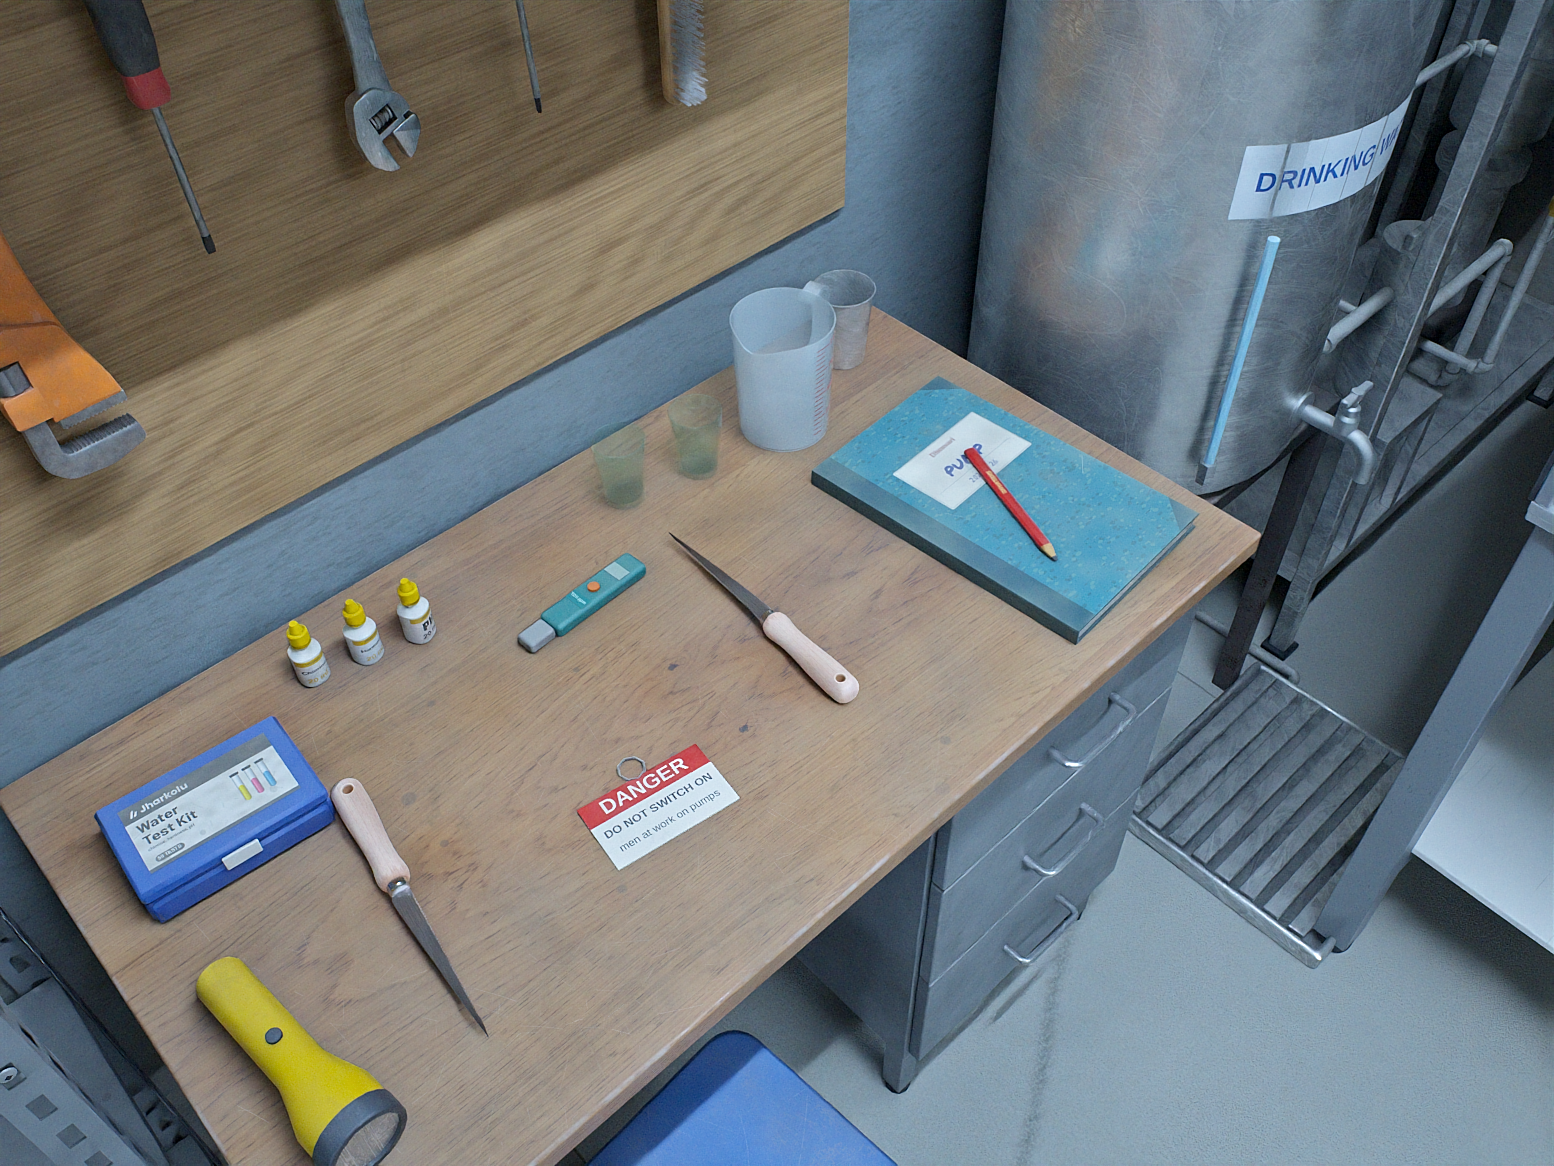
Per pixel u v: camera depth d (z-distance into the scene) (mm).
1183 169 1320
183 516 1161
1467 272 2123
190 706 1226
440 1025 1013
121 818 1087
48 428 976
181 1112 1627
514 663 1255
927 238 1735
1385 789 2027
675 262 1416
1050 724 1212
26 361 934
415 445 1317
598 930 1065
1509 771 1805
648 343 1472
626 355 1458
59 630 1150
